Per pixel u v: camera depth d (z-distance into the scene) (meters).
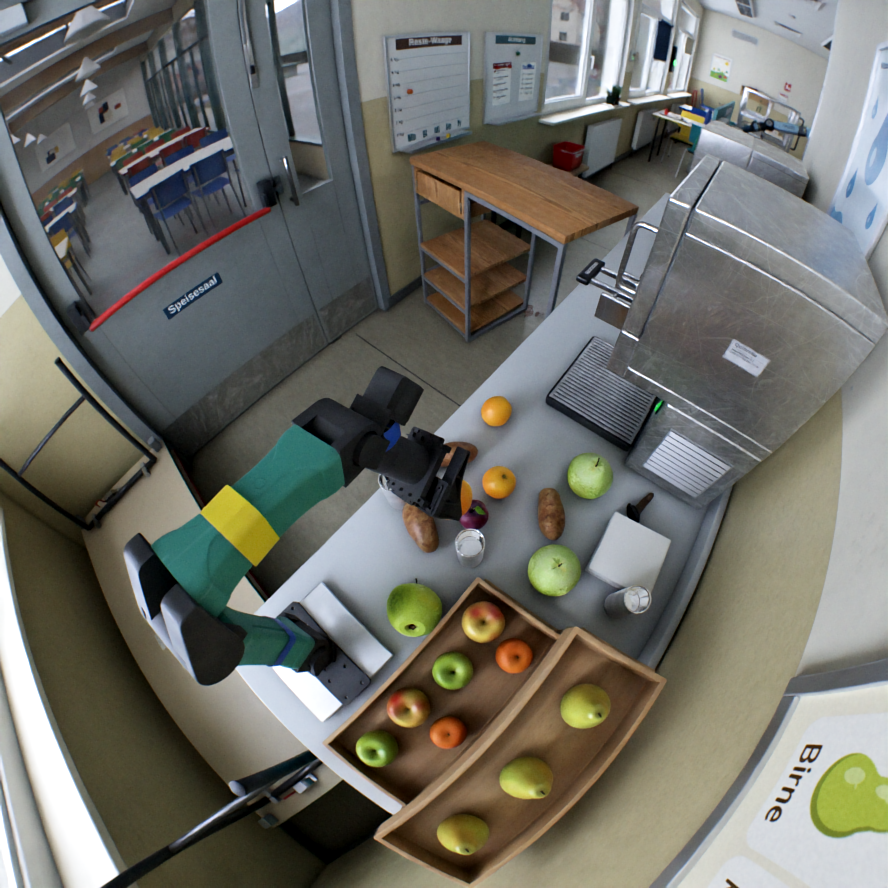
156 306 1.208
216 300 1.451
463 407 0.861
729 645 0.329
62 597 0.668
